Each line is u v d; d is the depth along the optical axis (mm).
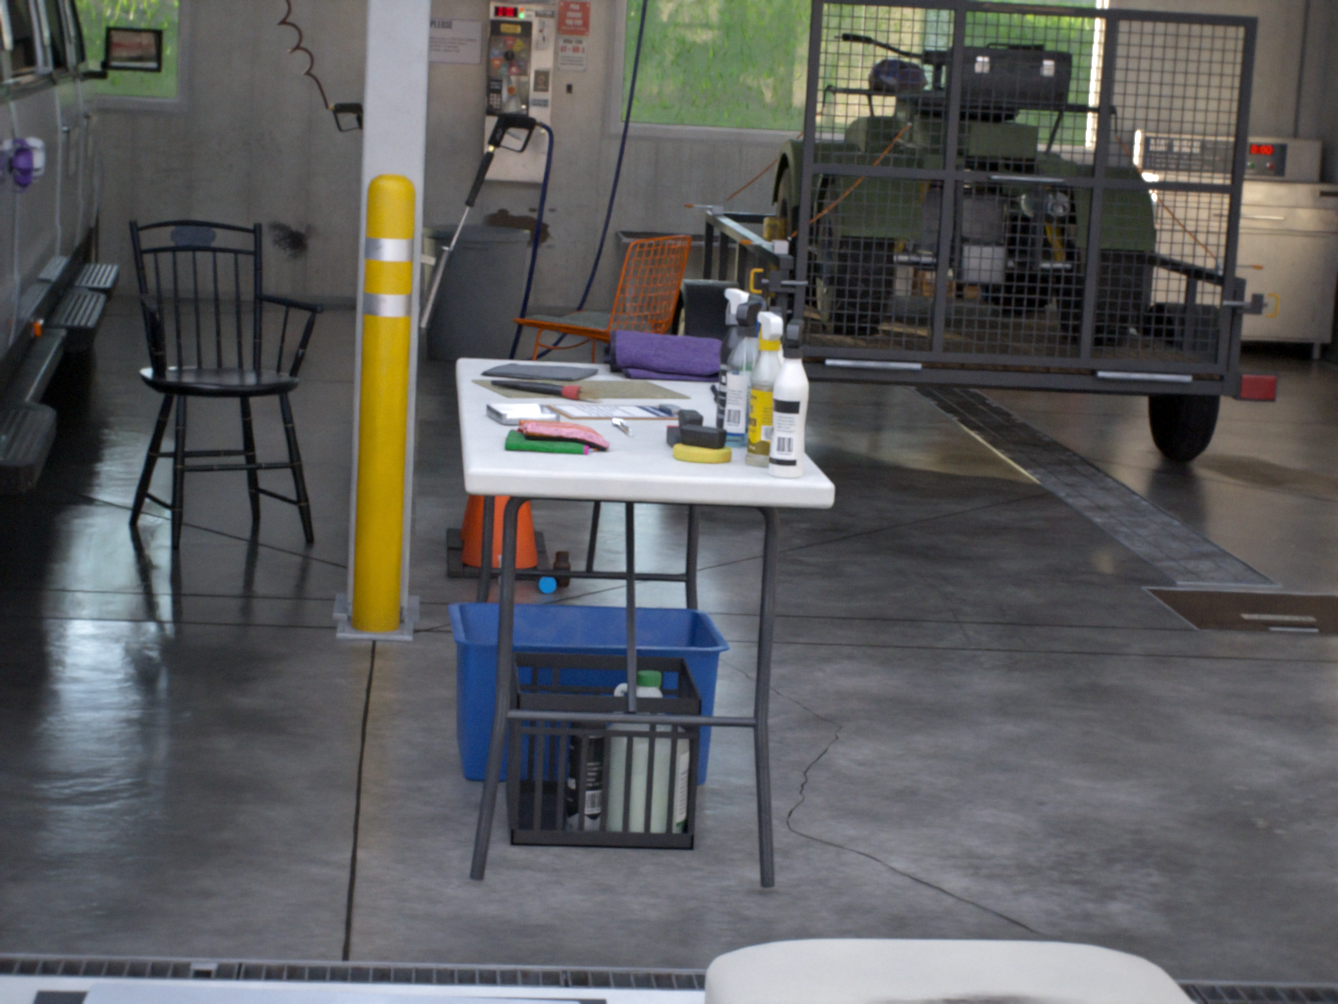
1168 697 6228
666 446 4651
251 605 6675
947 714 5947
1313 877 4876
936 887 4687
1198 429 9887
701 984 4191
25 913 4299
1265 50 14419
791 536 8057
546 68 13922
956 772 5461
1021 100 8792
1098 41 14399
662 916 4458
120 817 4838
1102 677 6398
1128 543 8287
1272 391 9033
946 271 8837
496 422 4830
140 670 5942
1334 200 13928
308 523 7540
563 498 4449
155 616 6492
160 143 13991
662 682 5105
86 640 6201
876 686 6177
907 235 9120
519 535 7221
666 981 4185
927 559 7809
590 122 14168
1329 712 6167
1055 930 4498
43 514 7744
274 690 5828
